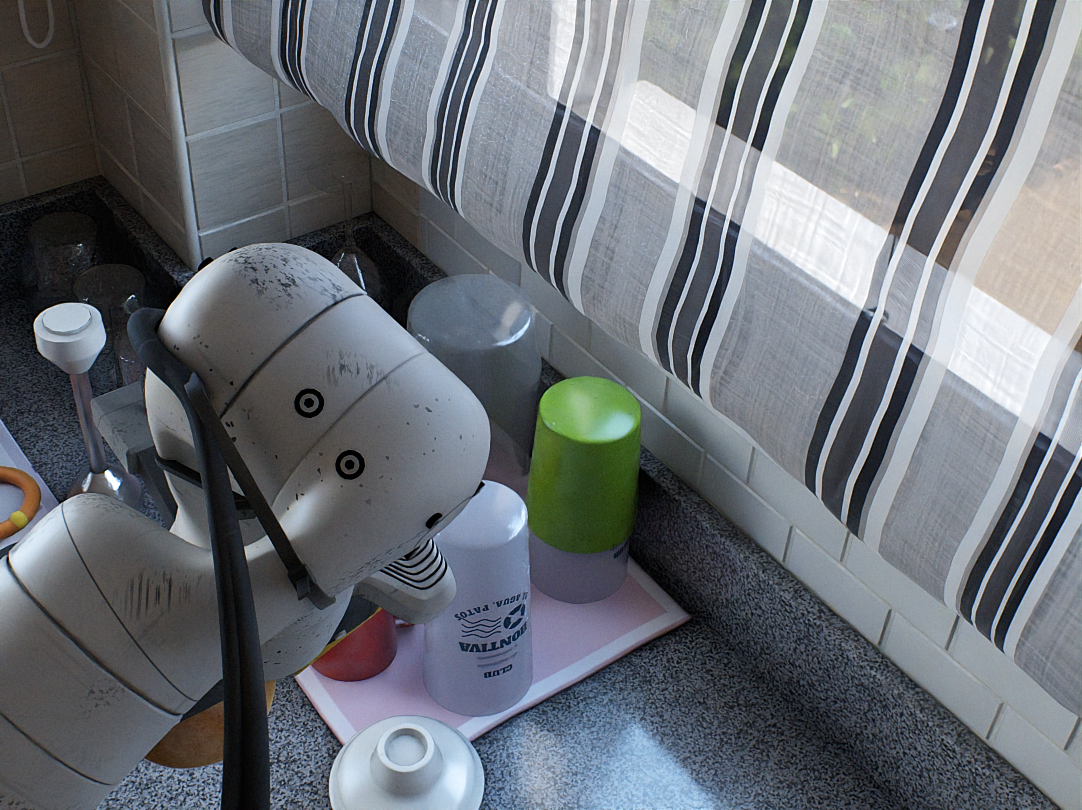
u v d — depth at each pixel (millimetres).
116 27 1282
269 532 390
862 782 1071
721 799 1054
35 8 1342
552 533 1136
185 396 392
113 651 386
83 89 1418
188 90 1245
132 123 1344
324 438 398
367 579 574
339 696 1101
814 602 1072
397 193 1397
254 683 375
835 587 1056
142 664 390
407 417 401
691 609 1194
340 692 1103
